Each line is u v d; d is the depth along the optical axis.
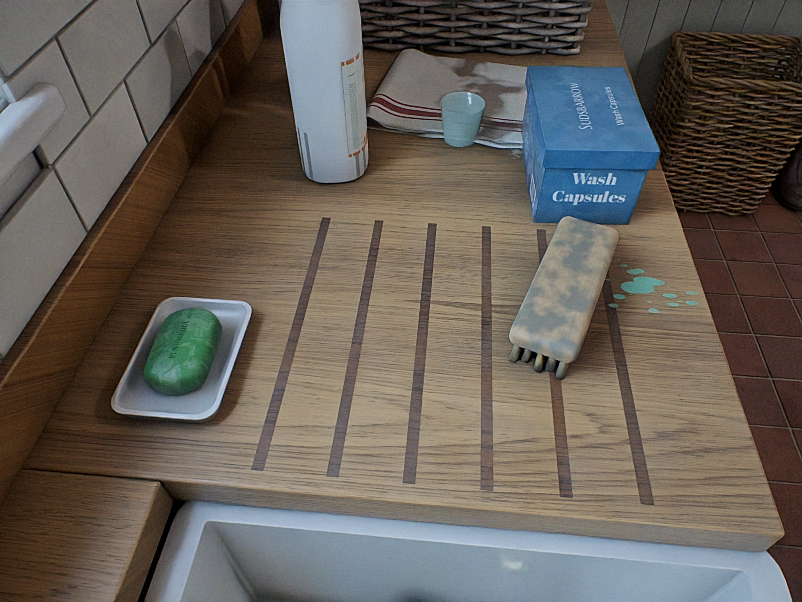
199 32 0.785
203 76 0.784
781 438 1.507
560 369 0.531
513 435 0.501
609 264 0.578
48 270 0.515
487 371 0.545
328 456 0.490
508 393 0.529
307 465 0.485
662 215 0.691
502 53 0.964
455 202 0.711
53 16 0.501
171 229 0.683
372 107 0.821
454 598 0.586
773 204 2.133
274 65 0.948
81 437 0.504
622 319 0.586
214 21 0.830
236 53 0.893
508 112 0.835
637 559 0.473
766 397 1.590
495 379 0.539
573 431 0.503
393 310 0.597
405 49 0.976
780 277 1.892
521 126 0.803
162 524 0.485
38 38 0.484
